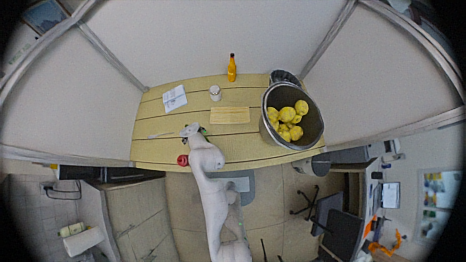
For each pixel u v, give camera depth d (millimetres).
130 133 553
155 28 287
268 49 502
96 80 250
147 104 651
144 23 239
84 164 172
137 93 622
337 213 357
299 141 432
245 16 310
